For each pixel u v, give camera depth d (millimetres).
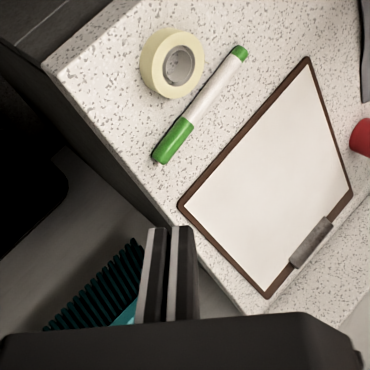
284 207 588
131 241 815
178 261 164
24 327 914
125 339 123
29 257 1036
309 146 559
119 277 780
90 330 127
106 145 399
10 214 1012
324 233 674
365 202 744
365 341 633
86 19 428
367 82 575
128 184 648
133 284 762
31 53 434
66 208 1086
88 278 921
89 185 1102
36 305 937
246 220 545
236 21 397
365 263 682
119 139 375
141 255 790
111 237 964
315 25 468
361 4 492
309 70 489
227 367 112
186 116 396
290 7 432
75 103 346
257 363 112
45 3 502
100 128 359
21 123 1253
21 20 501
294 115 510
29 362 121
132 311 723
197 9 365
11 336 129
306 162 572
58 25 448
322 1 458
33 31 466
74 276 941
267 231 589
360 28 521
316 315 666
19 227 975
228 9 386
